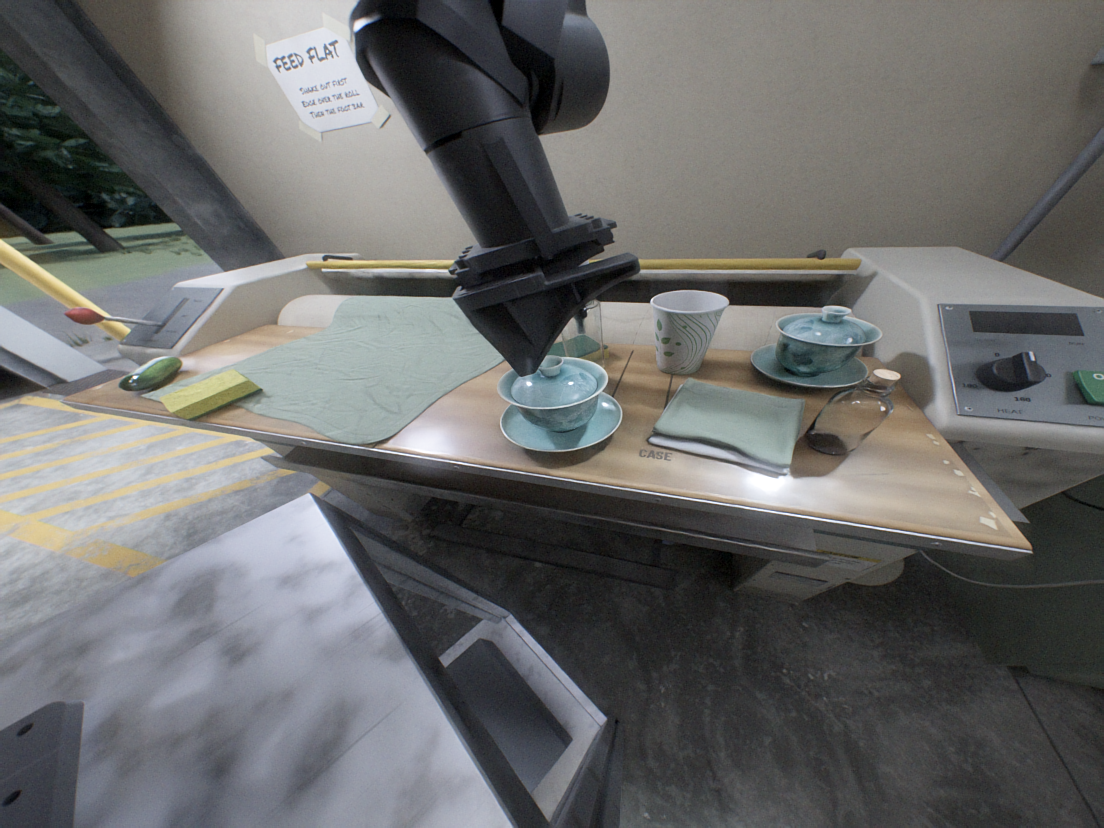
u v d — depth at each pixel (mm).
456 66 129
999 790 625
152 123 729
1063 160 484
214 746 181
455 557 1073
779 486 263
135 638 228
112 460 1575
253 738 183
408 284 724
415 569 455
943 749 672
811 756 674
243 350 553
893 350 393
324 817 159
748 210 620
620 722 732
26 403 2083
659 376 410
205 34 595
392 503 1048
